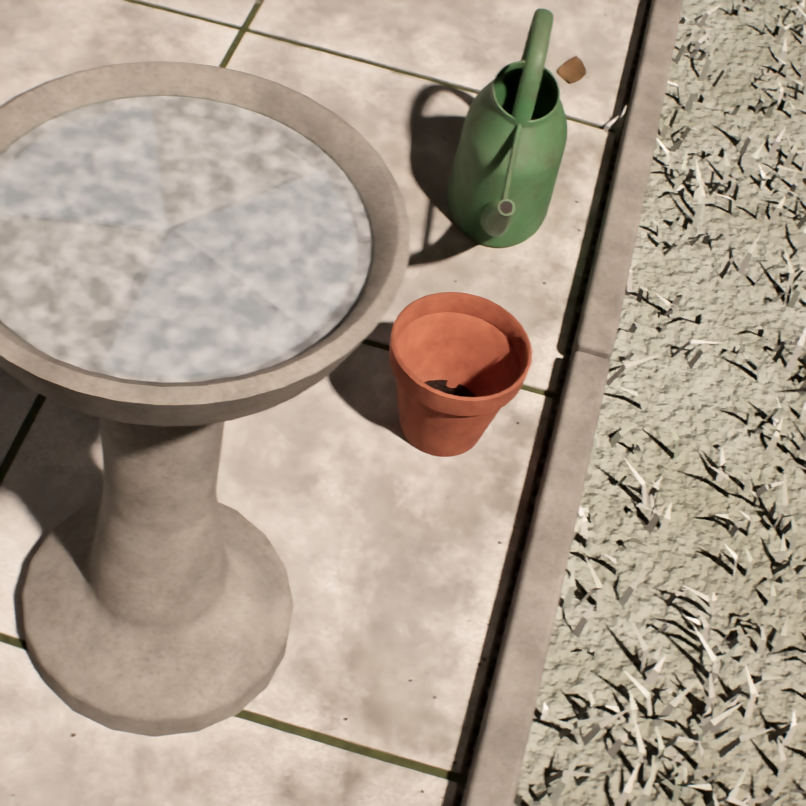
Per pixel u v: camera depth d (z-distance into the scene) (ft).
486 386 6.078
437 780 5.143
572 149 7.373
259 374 3.490
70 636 5.047
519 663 5.316
